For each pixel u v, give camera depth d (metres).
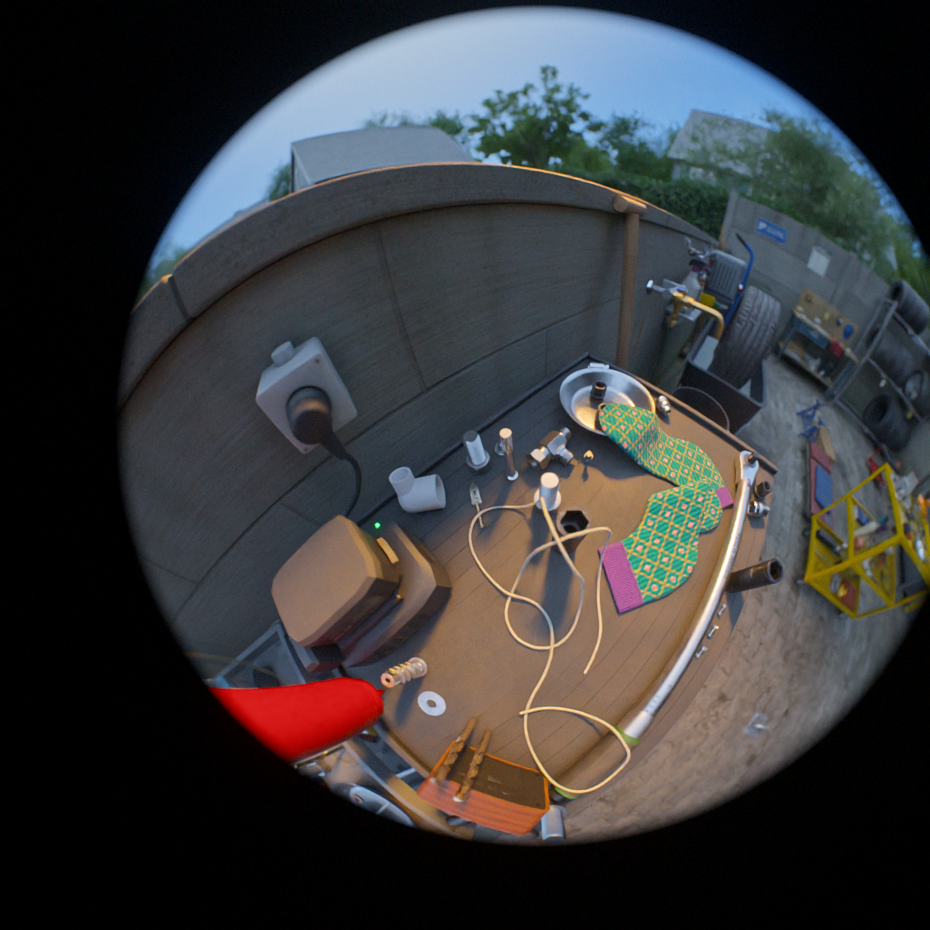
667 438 0.340
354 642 0.117
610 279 0.483
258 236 0.059
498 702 0.130
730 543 0.213
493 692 0.137
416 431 0.322
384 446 0.288
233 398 0.103
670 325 0.909
